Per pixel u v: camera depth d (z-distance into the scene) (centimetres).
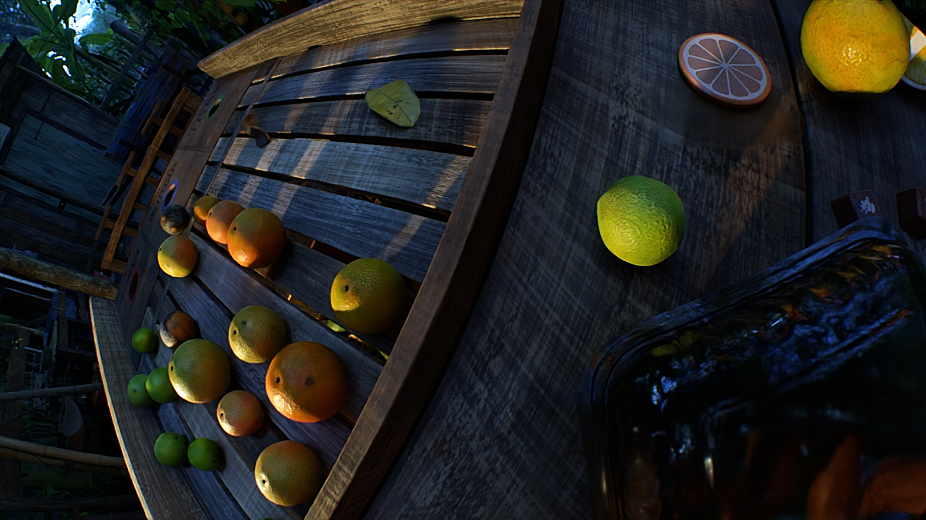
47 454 94.2
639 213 12.6
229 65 73.3
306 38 51.8
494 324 20.2
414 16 37.4
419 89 34.6
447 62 33.5
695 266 13.3
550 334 17.8
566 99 21.4
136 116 205.1
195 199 61.3
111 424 252.5
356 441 17.8
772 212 10.5
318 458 27.0
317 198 38.4
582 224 18.6
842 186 6.9
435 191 29.3
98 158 342.8
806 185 9.2
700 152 14.3
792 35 9.2
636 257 13.5
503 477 16.2
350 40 47.5
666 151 15.9
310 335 32.4
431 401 20.9
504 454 16.8
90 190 345.7
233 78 75.1
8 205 264.6
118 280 352.1
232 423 28.7
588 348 16.1
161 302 56.8
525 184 21.8
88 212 350.7
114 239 117.6
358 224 33.4
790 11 9.1
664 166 15.8
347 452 17.9
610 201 14.4
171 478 35.6
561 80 22.1
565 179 20.0
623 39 19.3
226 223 40.8
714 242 12.8
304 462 23.7
